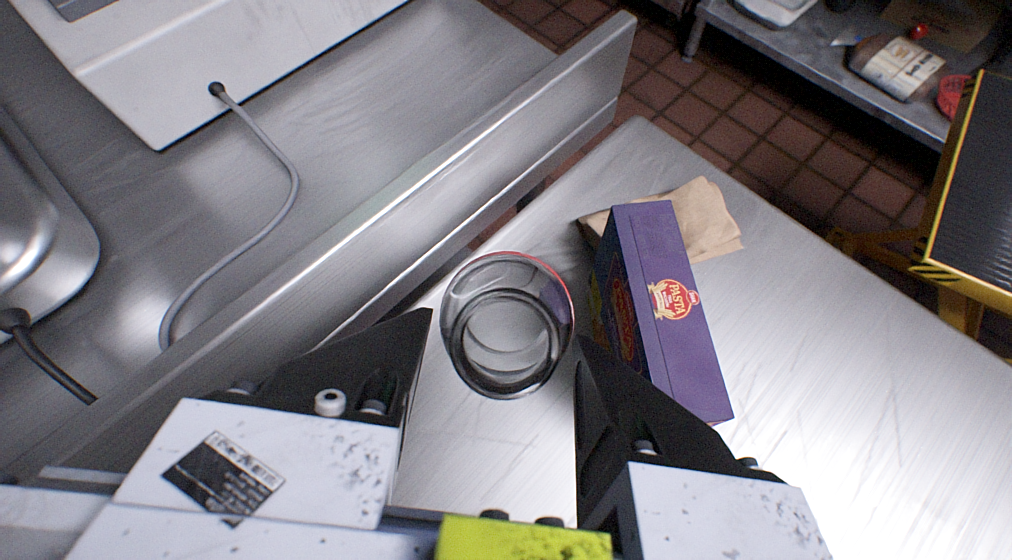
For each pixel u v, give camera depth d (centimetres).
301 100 49.5
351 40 53.4
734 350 38.0
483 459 34.5
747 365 37.4
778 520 10.1
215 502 8.0
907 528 32.6
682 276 26.5
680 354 24.5
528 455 34.6
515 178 44.5
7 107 49.0
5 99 49.5
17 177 36.3
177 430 8.8
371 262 35.9
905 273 140.1
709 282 40.5
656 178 45.1
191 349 28.8
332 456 9.0
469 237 45.5
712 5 157.0
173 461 8.3
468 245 144.4
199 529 7.6
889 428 35.4
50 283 35.2
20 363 37.7
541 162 46.4
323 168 45.7
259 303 30.1
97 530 7.3
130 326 38.9
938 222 73.7
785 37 151.5
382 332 13.7
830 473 34.1
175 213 43.6
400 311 111.6
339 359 11.9
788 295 40.0
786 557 9.5
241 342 30.7
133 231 42.8
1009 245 71.9
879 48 138.8
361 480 8.8
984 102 84.1
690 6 168.0
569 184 44.9
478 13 55.2
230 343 30.0
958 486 33.8
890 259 128.8
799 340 38.3
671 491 10.1
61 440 26.6
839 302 39.7
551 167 48.9
